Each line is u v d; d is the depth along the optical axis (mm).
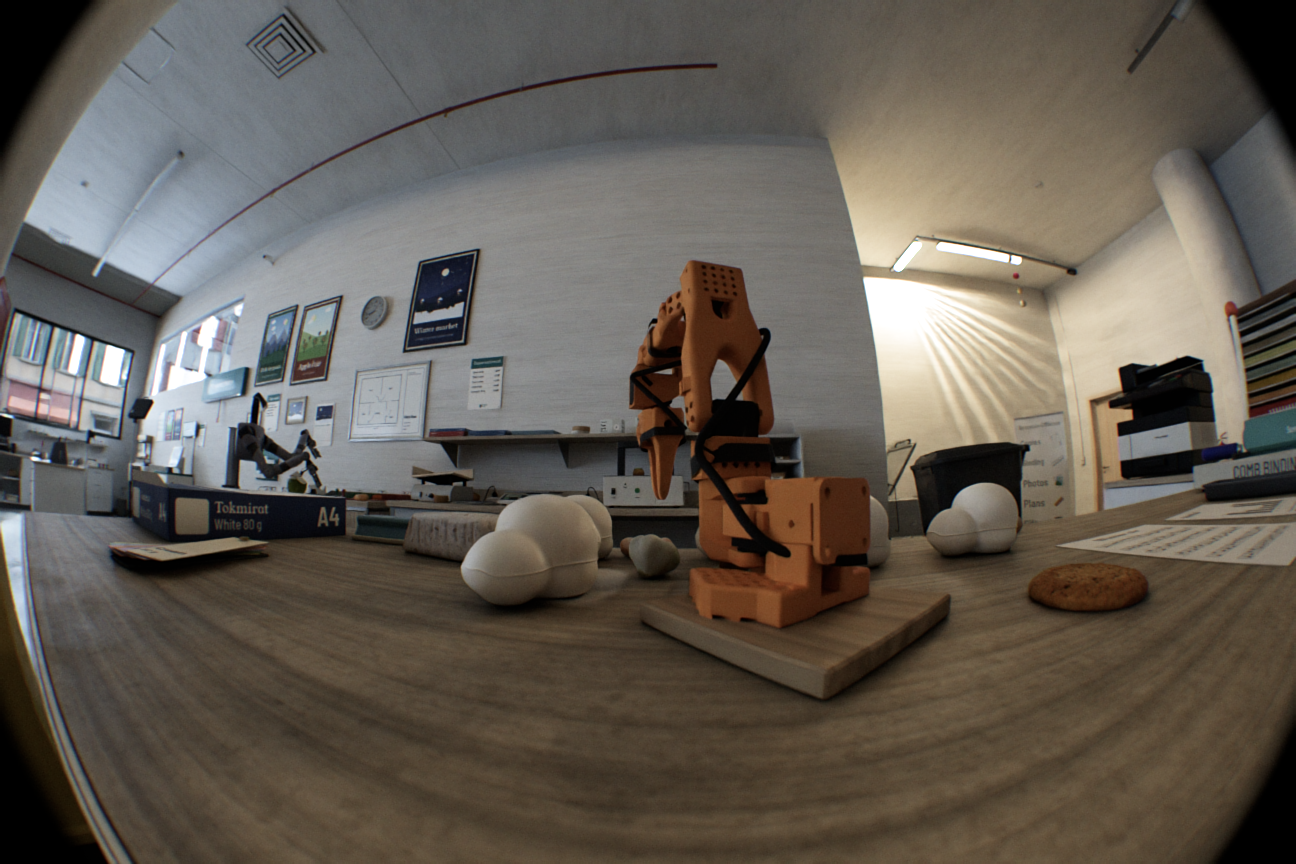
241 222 3214
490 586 239
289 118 2136
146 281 3307
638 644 198
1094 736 51
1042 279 4594
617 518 2786
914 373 5037
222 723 62
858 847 53
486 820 66
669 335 385
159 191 1973
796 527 199
